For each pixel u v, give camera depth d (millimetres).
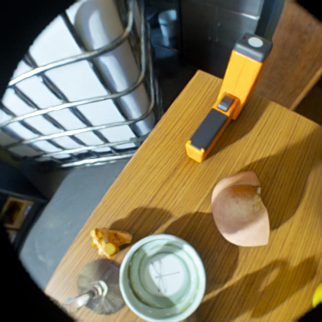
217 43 1281
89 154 1331
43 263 1131
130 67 685
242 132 257
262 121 262
